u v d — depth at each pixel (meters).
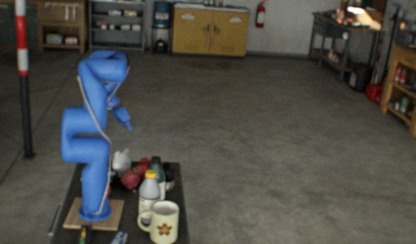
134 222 1.694
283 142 4.616
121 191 1.897
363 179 3.974
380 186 3.873
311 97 6.215
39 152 3.915
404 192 3.803
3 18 7.086
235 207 3.358
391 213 3.457
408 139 5.016
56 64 6.701
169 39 7.712
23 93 3.578
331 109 5.790
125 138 4.364
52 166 3.697
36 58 6.944
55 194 3.296
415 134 5.129
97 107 1.567
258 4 8.047
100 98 1.570
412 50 5.385
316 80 7.125
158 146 4.258
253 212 3.314
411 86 5.305
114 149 4.111
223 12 7.633
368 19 7.209
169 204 1.628
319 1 8.267
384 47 6.726
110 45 7.760
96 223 1.644
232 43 7.855
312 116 5.462
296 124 5.149
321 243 3.014
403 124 5.491
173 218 1.558
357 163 4.283
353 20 7.735
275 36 8.414
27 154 3.776
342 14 7.466
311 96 6.260
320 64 8.010
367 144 4.765
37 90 5.492
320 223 3.247
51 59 6.956
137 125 4.703
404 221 3.359
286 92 6.334
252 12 8.191
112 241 1.522
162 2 7.485
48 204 3.162
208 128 4.798
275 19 8.293
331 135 4.920
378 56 6.762
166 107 5.306
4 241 2.723
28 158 3.775
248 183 3.727
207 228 3.071
